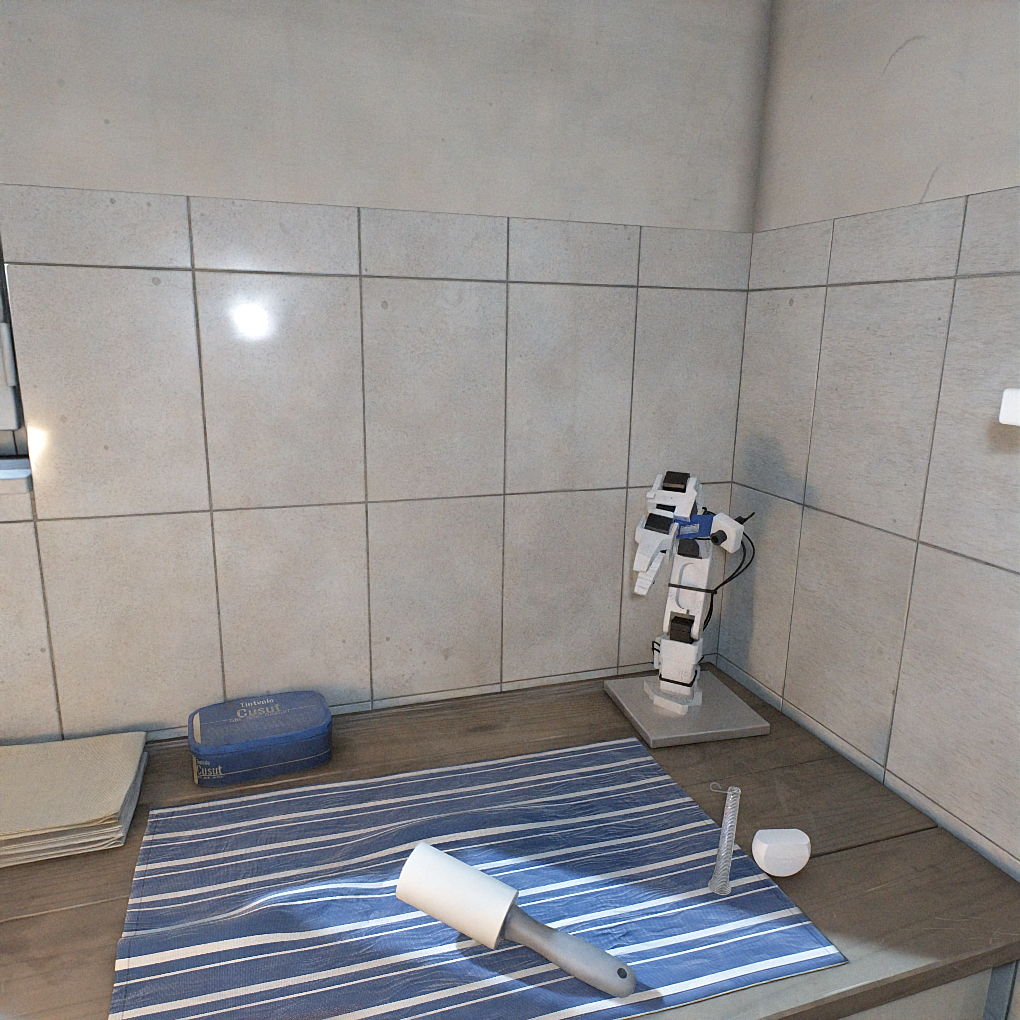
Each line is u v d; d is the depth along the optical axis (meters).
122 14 0.862
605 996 0.654
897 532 0.948
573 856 0.828
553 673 1.238
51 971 0.671
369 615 1.117
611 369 1.152
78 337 0.918
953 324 0.856
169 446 0.977
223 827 0.866
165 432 0.972
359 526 1.081
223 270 0.954
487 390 1.097
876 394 0.967
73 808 0.846
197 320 0.957
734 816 0.757
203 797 0.921
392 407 1.058
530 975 0.675
